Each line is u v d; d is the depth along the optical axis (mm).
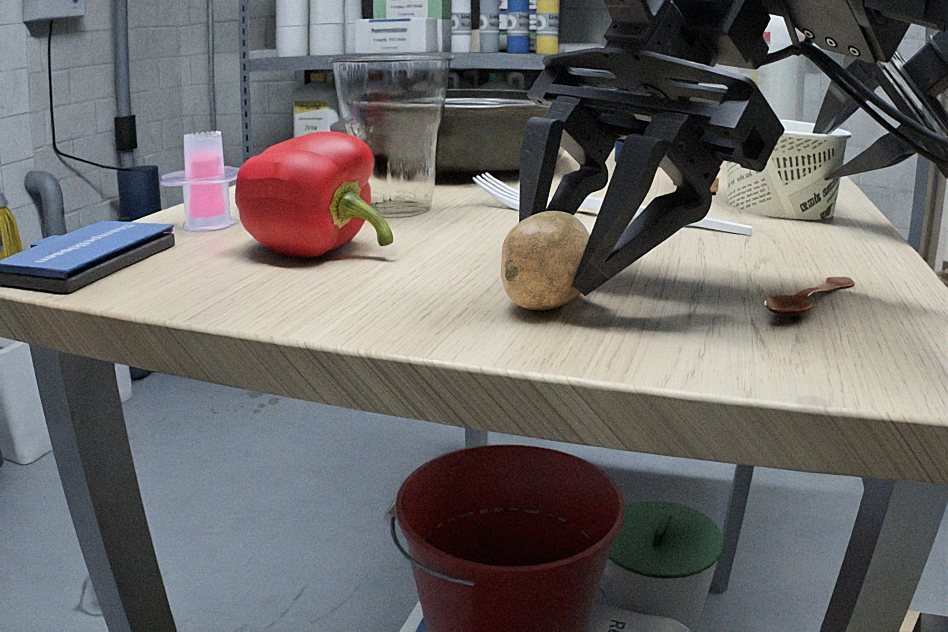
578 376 309
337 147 454
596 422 308
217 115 2910
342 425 2042
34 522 1526
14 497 1611
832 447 279
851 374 305
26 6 2025
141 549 528
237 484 1747
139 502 525
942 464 266
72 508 486
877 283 429
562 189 415
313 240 447
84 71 2375
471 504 1100
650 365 318
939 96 3297
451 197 643
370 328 359
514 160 704
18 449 1734
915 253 499
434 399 329
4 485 1655
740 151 339
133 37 2584
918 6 278
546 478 1088
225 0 2739
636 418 302
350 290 411
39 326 400
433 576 892
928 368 308
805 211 585
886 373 305
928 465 268
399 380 331
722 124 321
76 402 457
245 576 1426
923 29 2019
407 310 382
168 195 2943
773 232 544
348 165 454
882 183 2224
